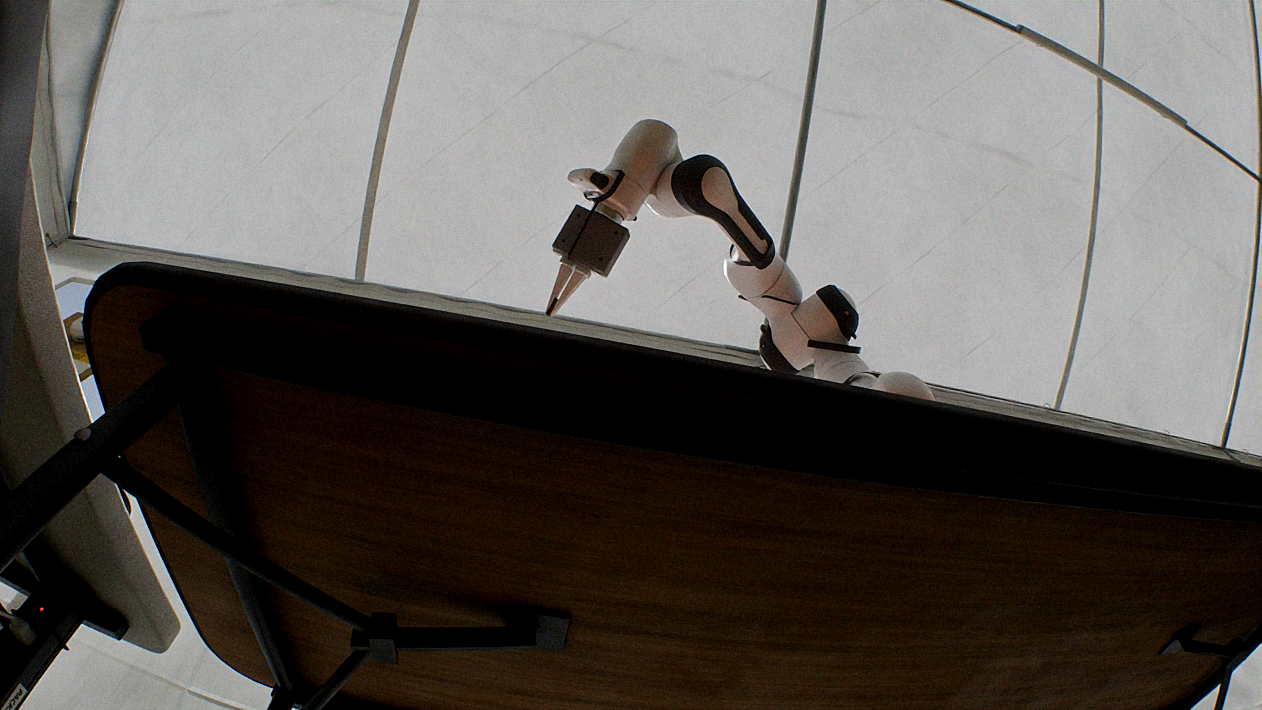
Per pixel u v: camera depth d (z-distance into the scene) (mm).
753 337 2004
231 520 418
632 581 457
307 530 444
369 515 430
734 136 1903
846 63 1888
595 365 358
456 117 1828
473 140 1843
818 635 496
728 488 405
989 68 1905
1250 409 2209
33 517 206
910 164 1938
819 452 357
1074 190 1971
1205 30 1908
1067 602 488
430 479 408
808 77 1832
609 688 545
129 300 339
